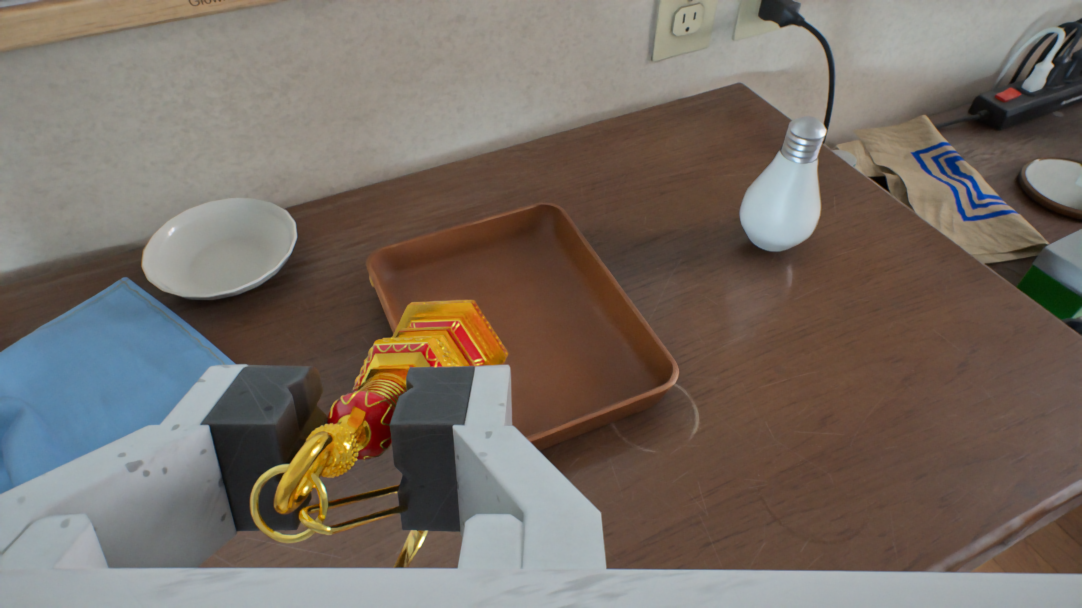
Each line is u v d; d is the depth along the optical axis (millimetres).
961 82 977
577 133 670
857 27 804
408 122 622
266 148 578
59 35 440
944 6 848
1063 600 52
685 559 387
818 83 840
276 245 548
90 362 477
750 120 687
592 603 51
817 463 429
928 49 892
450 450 88
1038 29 973
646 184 617
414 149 644
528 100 664
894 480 421
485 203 598
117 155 529
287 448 91
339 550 390
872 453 434
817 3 749
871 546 393
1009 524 404
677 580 54
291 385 95
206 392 93
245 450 89
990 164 874
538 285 526
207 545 90
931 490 417
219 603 51
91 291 525
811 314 512
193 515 87
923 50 889
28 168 507
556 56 645
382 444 93
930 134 886
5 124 482
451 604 51
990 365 481
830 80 667
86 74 483
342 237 567
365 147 619
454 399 92
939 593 53
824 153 650
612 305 497
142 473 80
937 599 52
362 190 609
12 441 408
